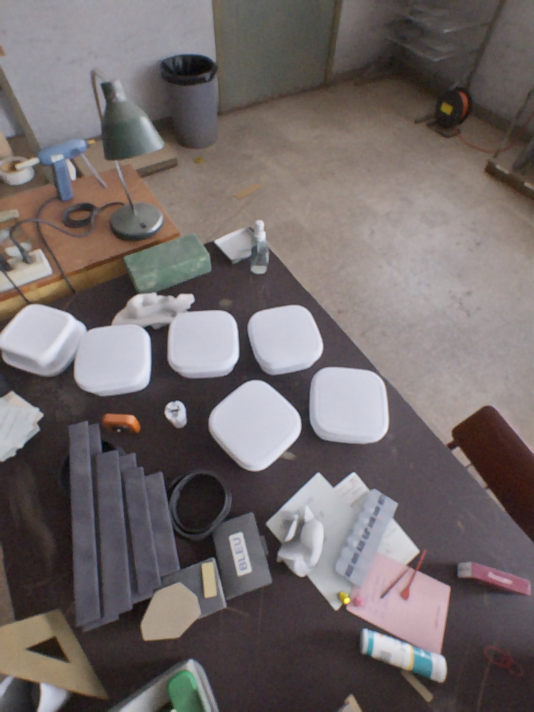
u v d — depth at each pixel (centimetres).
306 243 216.6
